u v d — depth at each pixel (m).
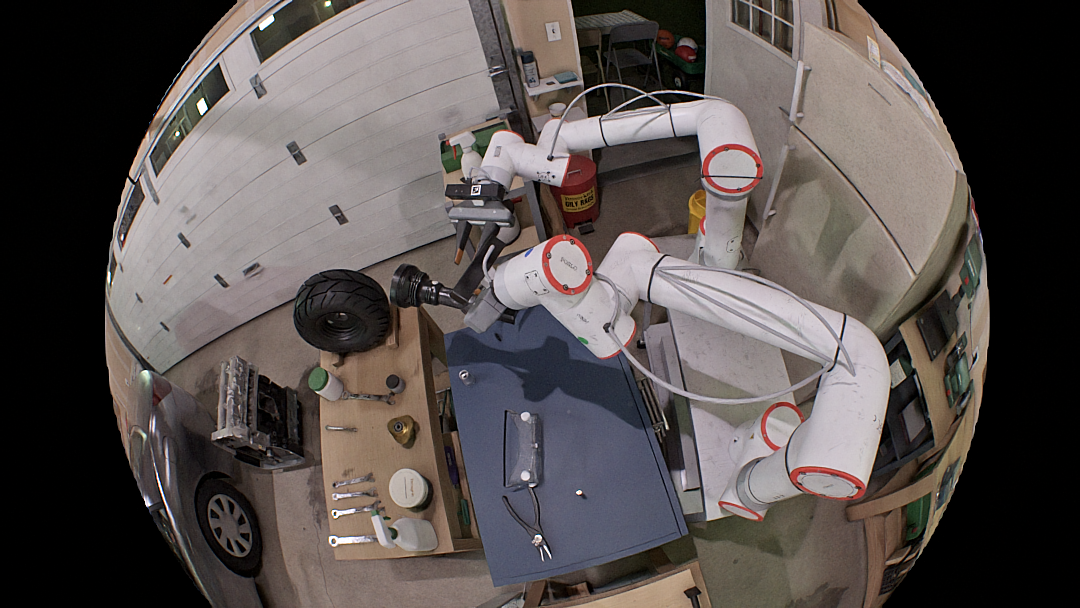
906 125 0.470
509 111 1.880
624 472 0.835
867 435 0.304
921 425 0.963
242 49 0.951
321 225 2.161
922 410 0.987
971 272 0.469
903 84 0.454
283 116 1.464
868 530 1.076
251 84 1.188
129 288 1.512
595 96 3.306
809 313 0.431
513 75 1.683
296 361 2.301
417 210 2.324
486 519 0.825
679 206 2.422
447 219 2.455
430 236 2.535
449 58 1.563
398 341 1.318
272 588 1.448
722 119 0.611
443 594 1.469
